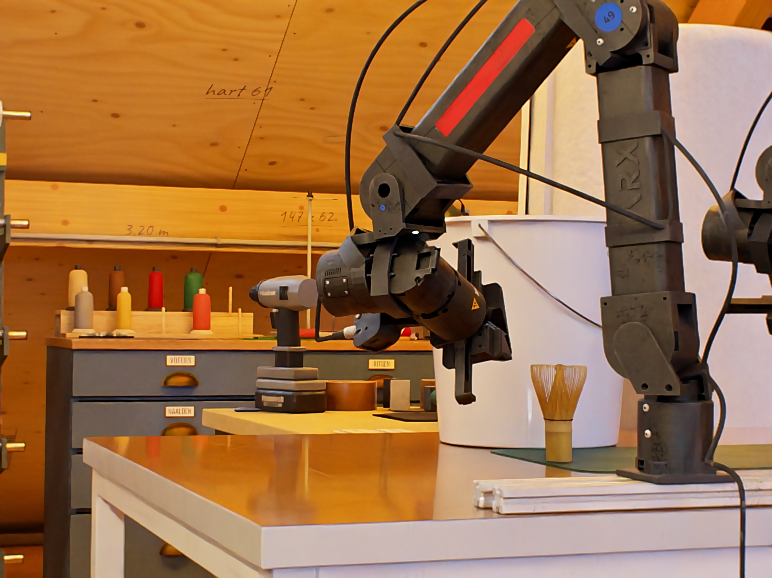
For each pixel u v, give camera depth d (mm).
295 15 4155
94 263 4842
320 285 1381
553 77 3136
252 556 1096
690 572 1202
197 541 1304
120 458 1601
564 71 3110
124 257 4849
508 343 1483
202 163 4564
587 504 1174
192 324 4402
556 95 3132
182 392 4042
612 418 1780
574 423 1738
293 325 2620
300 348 2620
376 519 1117
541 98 3151
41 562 5607
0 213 4032
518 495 1154
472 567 1138
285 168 4661
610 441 1779
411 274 1341
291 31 4201
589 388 1745
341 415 2540
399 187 1335
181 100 4330
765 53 3037
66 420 4009
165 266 4929
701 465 1209
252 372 4112
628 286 1231
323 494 1271
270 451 1674
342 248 1379
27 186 4407
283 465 1517
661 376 1199
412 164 1329
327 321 5372
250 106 4408
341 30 4237
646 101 1227
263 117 4457
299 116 4485
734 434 2015
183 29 4112
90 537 3949
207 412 2645
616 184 1238
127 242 4509
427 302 1355
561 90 3117
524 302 1723
